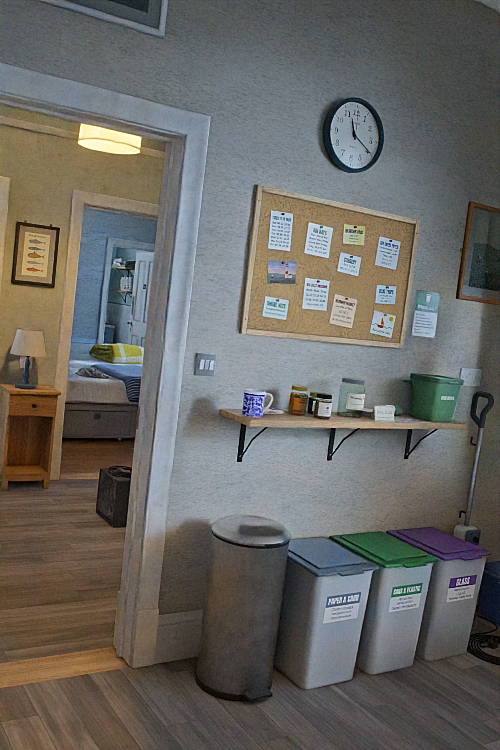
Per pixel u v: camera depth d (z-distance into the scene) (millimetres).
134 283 11049
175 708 2593
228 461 2962
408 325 3365
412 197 3268
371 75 3056
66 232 5232
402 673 3050
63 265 5255
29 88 2345
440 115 3286
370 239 3162
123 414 7014
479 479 3778
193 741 2408
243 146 2792
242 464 2999
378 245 3188
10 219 5017
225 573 2663
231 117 2748
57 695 2582
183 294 2730
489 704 2866
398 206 3233
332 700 2772
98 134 3872
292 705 2704
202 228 2753
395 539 3284
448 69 3273
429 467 3571
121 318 11841
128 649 2862
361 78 3032
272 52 2798
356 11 2971
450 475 3658
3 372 5143
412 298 3354
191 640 2969
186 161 2665
